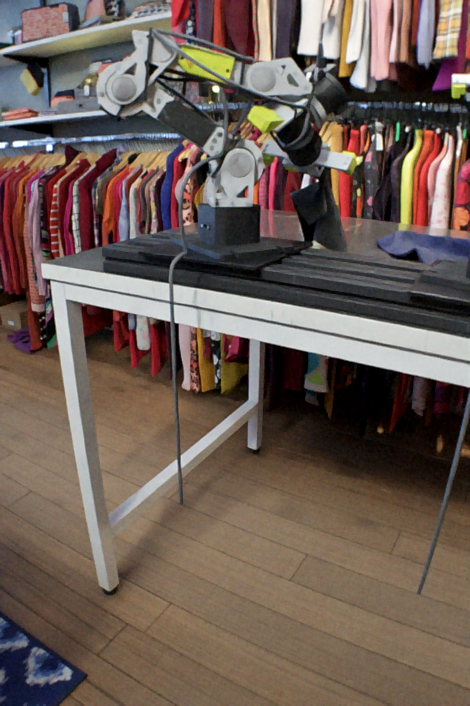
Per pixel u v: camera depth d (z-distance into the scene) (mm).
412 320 618
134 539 1457
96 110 2200
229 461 1829
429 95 1758
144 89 676
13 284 2645
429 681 1007
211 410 2170
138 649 1106
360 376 1909
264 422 2079
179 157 1849
